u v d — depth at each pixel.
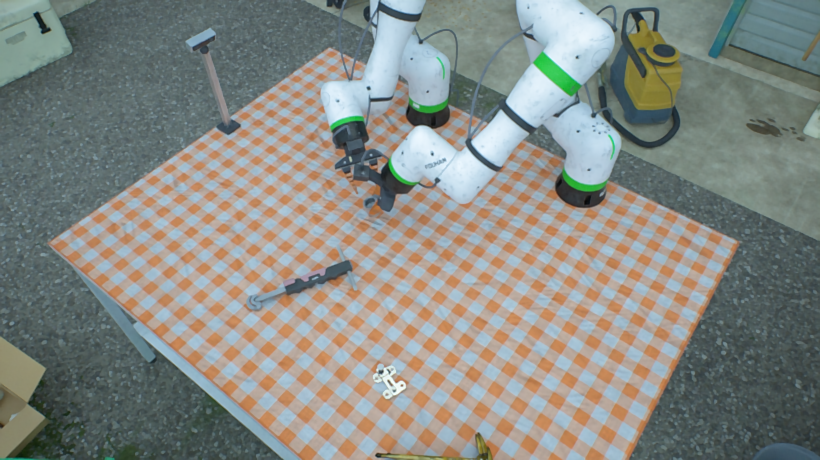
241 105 3.261
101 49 3.589
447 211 1.768
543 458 1.315
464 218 1.750
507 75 3.421
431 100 1.912
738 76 3.400
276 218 1.753
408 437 1.344
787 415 2.159
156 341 2.101
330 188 1.828
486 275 1.622
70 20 3.784
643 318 1.536
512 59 3.517
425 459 1.268
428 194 1.811
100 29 3.722
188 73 3.442
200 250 1.680
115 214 1.765
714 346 2.331
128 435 2.120
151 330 1.520
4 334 2.377
